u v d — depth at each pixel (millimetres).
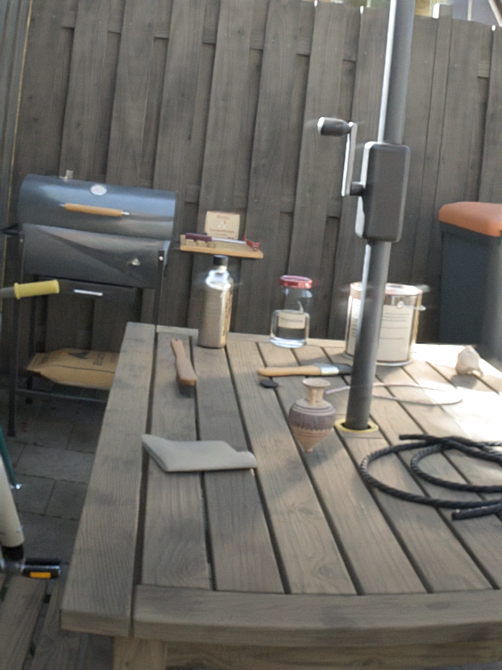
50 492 2514
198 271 3701
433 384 1653
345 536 907
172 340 1654
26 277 3614
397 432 1326
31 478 2587
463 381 1690
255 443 1217
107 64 3738
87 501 921
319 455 1189
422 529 937
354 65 3859
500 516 985
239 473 1085
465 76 3879
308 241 3761
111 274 3059
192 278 3696
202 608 704
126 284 3066
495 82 3894
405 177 1349
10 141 3611
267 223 3745
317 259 3761
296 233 3757
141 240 3063
